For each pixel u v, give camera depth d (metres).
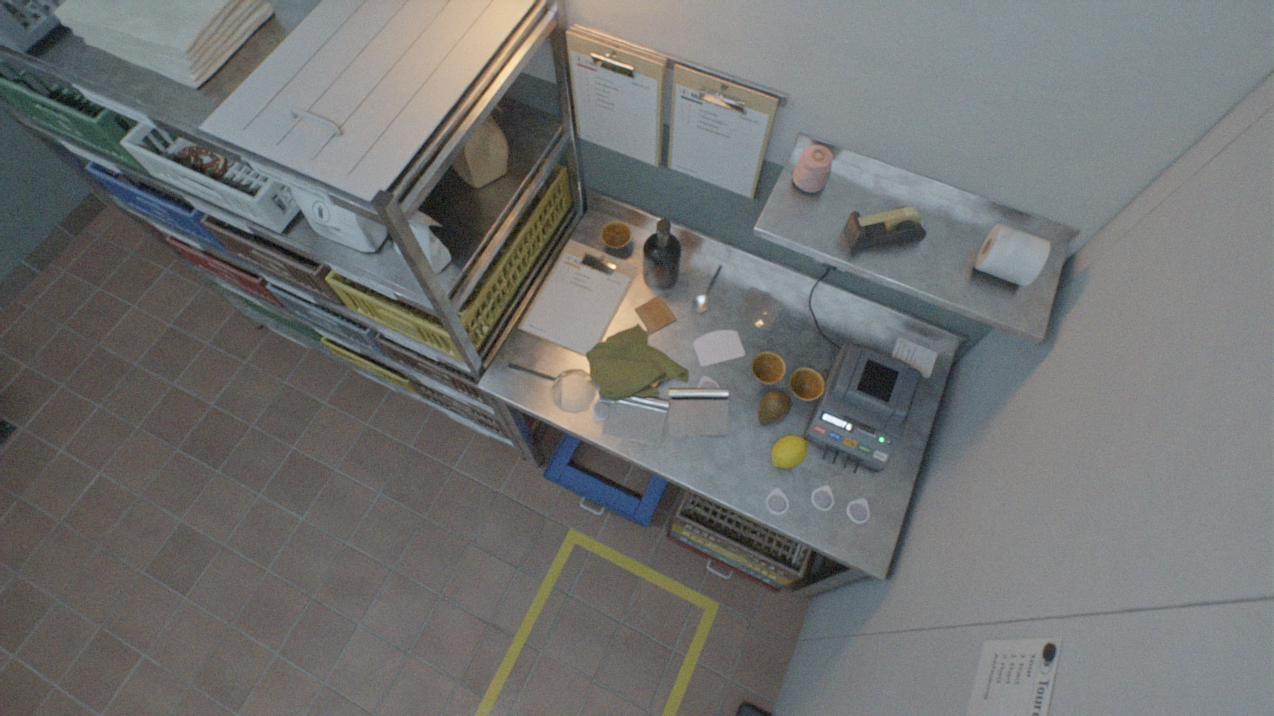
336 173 1.193
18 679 2.293
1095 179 1.203
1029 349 1.371
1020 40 1.059
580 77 1.528
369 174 1.191
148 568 2.444
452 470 2.584
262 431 2.662
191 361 2.796
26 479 2.590
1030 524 1.055
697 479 1.669
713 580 2.400
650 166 1.753
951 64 1.144
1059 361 1.207
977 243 1.341
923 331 1.785
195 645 2.331
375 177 1.188
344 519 2.509
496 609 2.369
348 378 2.753
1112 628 0.765
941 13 1.079
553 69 1.608
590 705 2.237
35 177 2.810
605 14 1.394
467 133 1.280
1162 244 1.026
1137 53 0.998
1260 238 0.804
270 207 1.518
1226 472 0.696
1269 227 0.797
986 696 0.963
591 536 2.471
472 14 1.362
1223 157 0.962
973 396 1.589
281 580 2.420
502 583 2.404
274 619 2.364
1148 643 0.701
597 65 1.471
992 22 1.055
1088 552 0.873
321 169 1.197
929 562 1.409
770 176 1.579
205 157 1.672
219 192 1.538
